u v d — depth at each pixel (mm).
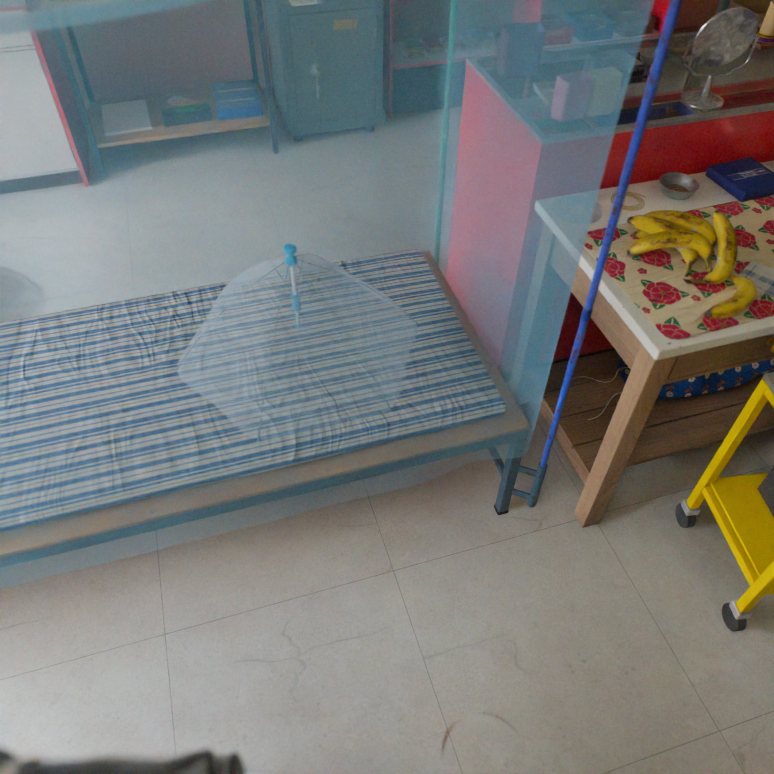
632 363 1553
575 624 1765
